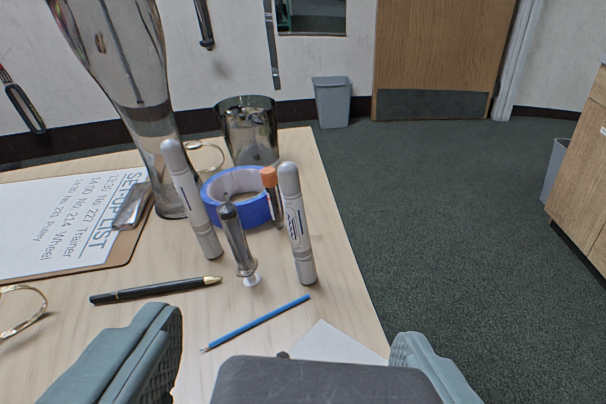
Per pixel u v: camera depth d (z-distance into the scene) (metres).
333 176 1.685
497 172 2.090
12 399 0.189
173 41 1.272
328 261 0.369
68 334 0.233
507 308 1.438
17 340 0.213
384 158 1.897
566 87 2.806
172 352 0.092
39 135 1.173
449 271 1.477
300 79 1.780
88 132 1.309
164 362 0.085
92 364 0.059
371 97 2.111
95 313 0.252
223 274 0.321
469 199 1.832
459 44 1.986
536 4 1.953
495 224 1.753
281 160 0.461
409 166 1.901
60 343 0.226
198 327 0.280
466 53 2.060
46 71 1.035
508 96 2.486
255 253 0.348
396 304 1.306
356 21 1.679
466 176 1.972
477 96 2.377
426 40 1.869
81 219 0.300
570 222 1.634
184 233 0.336
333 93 1.807
